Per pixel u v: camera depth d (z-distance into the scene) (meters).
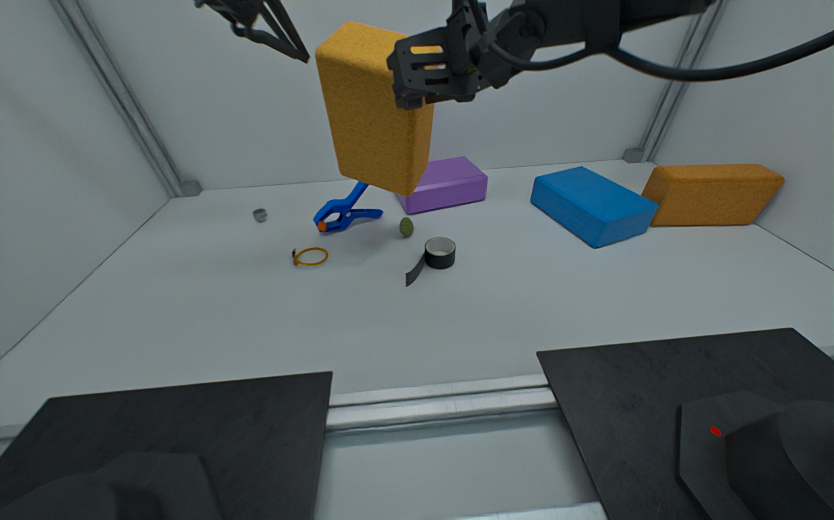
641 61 0.199
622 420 0.362
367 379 0.464
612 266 0.629
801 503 0.249
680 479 0.312
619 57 0.209
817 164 0.605
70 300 0.620
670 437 0.346
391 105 0.427
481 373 0.463
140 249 0.744
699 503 0.295
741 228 0.707
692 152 0.856
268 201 0.900
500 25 0.266
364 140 0.498
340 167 0.575
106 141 0.745
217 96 0.812
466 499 0.348
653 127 0.930
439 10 0.734
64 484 0.265
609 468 0.326
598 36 0.214
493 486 0.356
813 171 0.611
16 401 0.461
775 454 0.269
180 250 0.734
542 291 0.584
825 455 0.258
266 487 0.326
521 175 0.958
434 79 0.333
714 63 0.779
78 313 0.592
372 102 0.434
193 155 0.903
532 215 0.784
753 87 0.700
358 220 0.801
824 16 0.578
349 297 0.594
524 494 0.349
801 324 0.505
